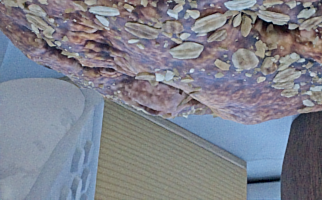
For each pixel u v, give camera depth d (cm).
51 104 5.8
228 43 16.0
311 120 30.8
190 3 14.1
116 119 36.6
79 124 5.8
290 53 16.5
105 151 35.2
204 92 18.4
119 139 36.5
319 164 28.8
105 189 34.5
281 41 16.2
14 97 5.9
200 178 43.2
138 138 38.1
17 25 18.5
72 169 5.6
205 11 14.5
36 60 20.0
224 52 16.4
